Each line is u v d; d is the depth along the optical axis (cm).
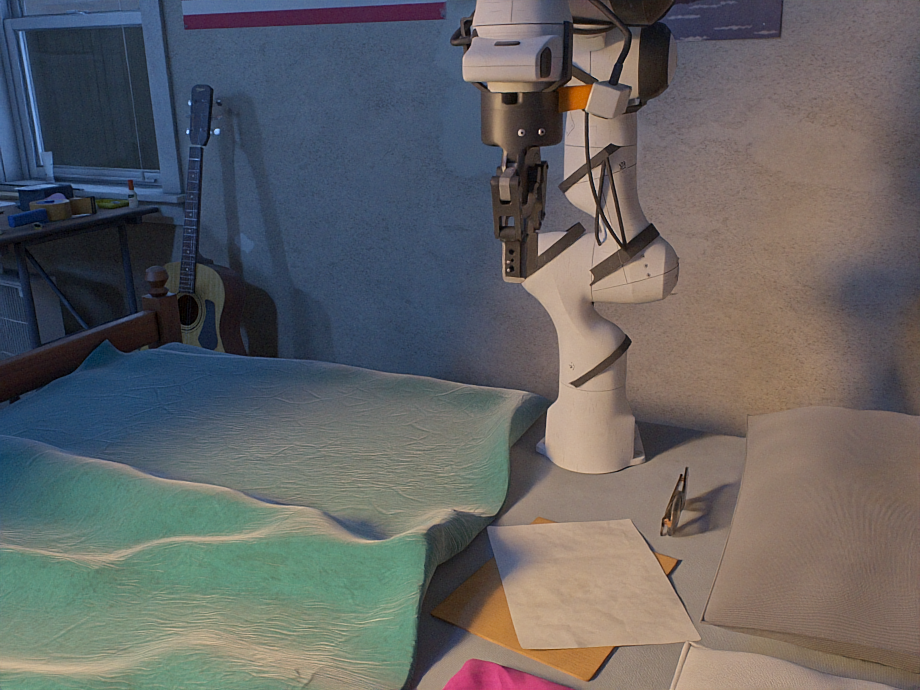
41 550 118.8
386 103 238.0
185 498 121.7
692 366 222.0
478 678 90.0
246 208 270.1
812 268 202.2
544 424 159.2
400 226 247.6
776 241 203.9
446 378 256.2
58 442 153.0
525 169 75.3
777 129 196.6
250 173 265.4
